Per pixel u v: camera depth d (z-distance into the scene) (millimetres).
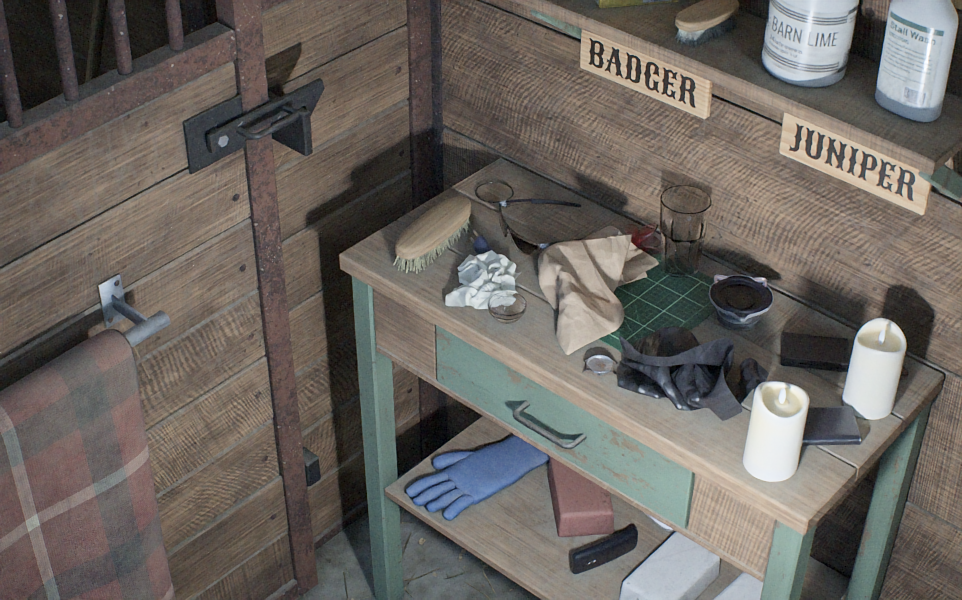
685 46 1992
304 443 2807
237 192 2251
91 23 3069
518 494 2647
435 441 3156
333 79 2445
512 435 2749
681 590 2391
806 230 2203
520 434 2286
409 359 2402
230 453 2506
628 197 2437
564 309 2198
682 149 2303
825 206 2156
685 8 2086
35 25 3605
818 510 1915
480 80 2553
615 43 2211
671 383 2074
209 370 2375
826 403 2081
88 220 2045
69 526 2065
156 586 2248
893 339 2022
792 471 1957
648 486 2123
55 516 2038
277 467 2626
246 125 2172
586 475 2218
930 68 1788
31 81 3761
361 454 2972
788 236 2234
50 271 2020
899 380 2121
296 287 2598
